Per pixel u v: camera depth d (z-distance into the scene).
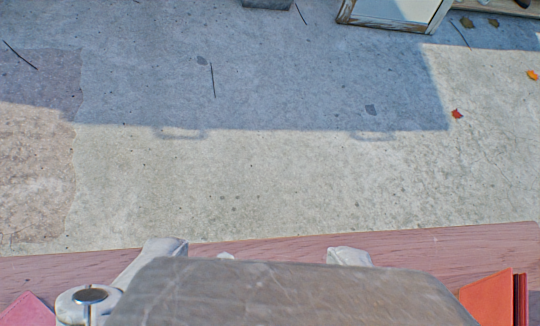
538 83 2.023
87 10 1.591
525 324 0.469
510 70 2.014
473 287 0.550
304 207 1.444
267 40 1.738
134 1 1.662
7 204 1.227
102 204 1.289
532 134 1.859
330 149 1.575
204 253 0.517
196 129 1.478
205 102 1.536
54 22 1.534
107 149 1.370
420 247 0.591
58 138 1.349
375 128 1.669
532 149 1.819
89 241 1.235
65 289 0.465
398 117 1.722
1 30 1.468
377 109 1.714
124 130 1.413
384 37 1.908
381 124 1.685
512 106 1.907
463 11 2.127
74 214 1.258
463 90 1.877
